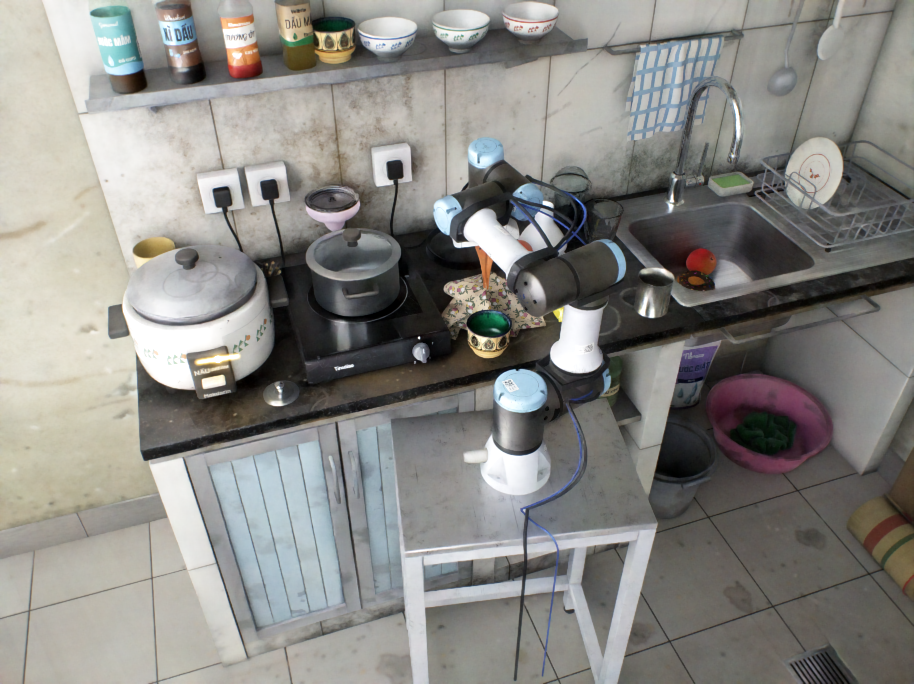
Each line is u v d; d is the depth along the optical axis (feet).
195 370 4.692
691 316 5.597
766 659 6.420
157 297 4.628
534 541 4.440
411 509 4.569
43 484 6.826
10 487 6.732
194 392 5.002
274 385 4.933
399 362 5.127
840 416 7.997
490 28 5.617
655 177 6.912
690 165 6.957
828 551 7.218
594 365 4.438
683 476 7.782
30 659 6.427
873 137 7.138
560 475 4.764
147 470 7.107
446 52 5.270
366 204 6.152
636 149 6.665
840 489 7.773
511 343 5.370
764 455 7.595
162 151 5.396
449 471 4.789
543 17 5.471
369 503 5.759
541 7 5.456
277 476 5.288
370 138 5.829
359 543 5.965
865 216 6.062
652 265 6.068
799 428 8.307
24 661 6.418
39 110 5.023
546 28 5.253
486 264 5.265
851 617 6.708
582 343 4.337
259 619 6.173
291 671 6.346
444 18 5.330
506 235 4.136
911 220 6.616
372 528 5.944
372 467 5.536
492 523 4.492
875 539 6.922
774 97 6.802
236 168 5.623
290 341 5.389
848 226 6.383
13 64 4.820
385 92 5.653
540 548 4.498
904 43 6.629
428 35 5.504
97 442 6.741
